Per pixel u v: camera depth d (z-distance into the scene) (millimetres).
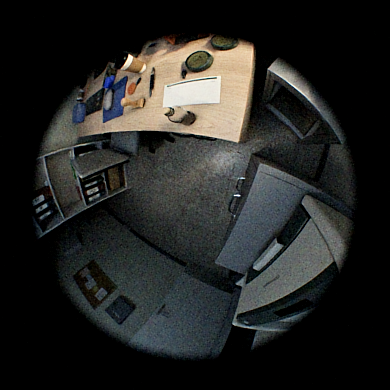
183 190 1286
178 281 1458
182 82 212
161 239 1941
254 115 691
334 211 151
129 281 1391
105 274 1328
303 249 152
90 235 1866
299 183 221
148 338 618
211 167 1041
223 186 1064
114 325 674
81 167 503
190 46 141
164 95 247
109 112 362
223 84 182
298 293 100
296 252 171
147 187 1543
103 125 420
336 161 360
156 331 736
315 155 565
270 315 136
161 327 803
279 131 654
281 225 284
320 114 183
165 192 1422
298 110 493
